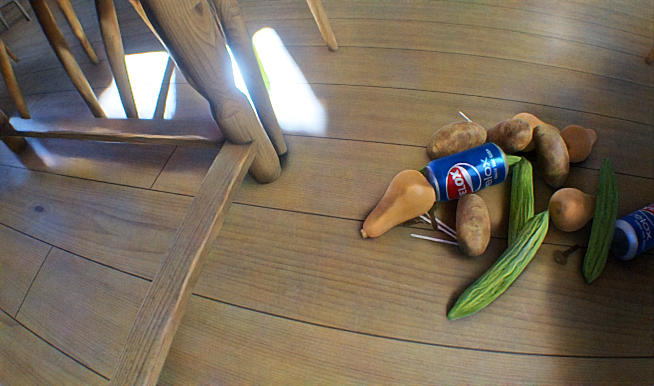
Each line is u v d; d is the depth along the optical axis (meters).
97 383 0.411
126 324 0.469
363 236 0.516
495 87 0.709
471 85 0.719
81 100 0.916
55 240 0.586
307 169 0.619
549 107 0.656
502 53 0.792
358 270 0.491
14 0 1.826
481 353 0.397
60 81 1.050
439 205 0.542
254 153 0.524
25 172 0.744
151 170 0.669
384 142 0.639
